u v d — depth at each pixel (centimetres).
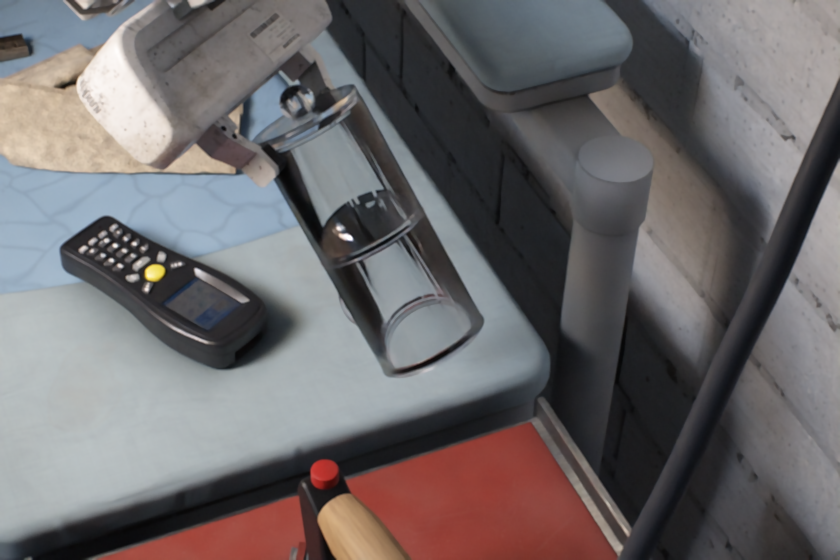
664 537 152.0
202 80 93.4
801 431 123.6
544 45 115.1
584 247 115.1
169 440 109.0
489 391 114.0
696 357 136.4
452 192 180.4
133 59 89.8
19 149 128.2
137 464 107.3
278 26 100.5
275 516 106.8
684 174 130.0
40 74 132.4
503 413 117.1
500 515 107.4
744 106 119.2
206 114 92.2
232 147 94.1
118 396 111.7
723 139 123.1
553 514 107.6
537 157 156.7
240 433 109.6
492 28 116.4
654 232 137.9
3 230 123.7
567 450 110.8
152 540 105.7
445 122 176.8
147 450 108.3
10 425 109.5
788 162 115.5
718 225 127.7
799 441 124.3
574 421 127.0
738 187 122.9
